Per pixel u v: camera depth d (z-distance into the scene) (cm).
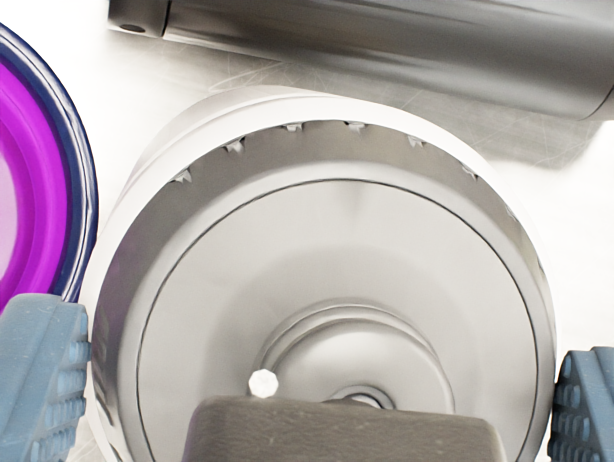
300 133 19.7
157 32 42.9
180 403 18.6
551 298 20.4
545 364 19.0
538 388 19.1
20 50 41.8
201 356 18.5
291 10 41.1
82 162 41.9
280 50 42.9
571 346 49.7
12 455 15.2
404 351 16.7
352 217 18.5
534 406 19.1
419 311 18.2
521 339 18.9
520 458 19.1
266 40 42.4
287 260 18.4
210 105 28.3
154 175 20.6
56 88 41.8
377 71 43.5
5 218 45.7
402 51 42.2
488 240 18.8
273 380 11.8
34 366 17.1
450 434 11.3
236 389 18.1
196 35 42.7
